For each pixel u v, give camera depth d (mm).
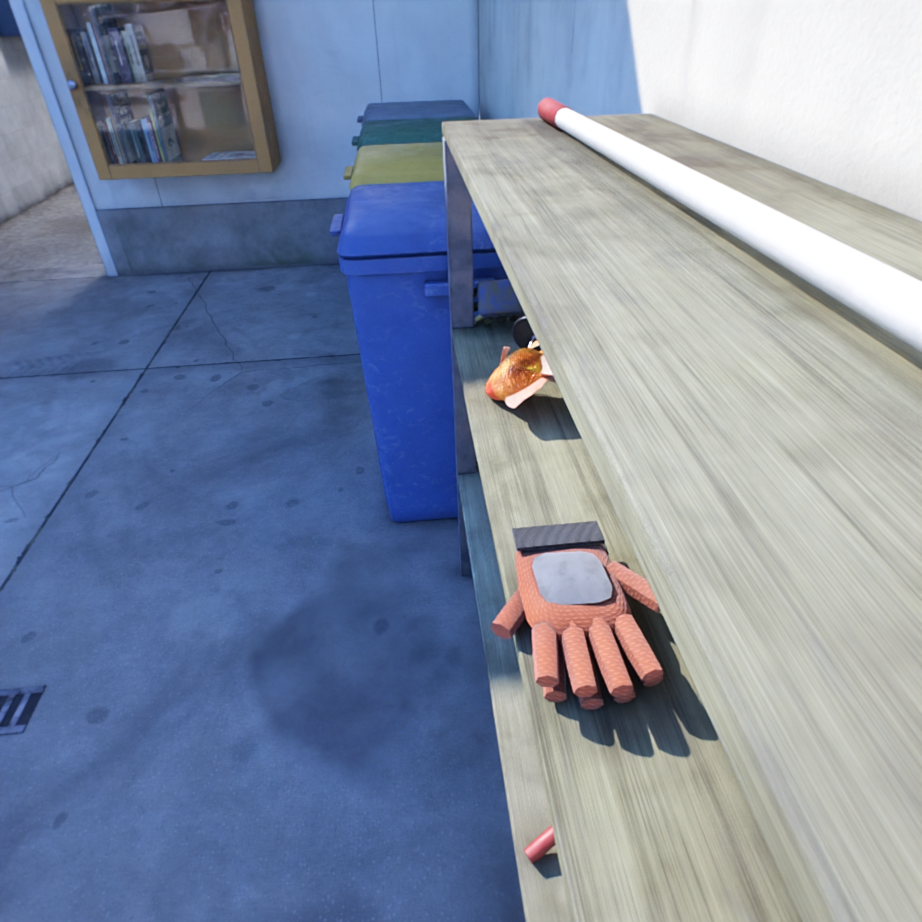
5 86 4250
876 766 145
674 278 400
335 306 2833
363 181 1619
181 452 1920
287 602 1425
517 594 587
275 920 928
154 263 3211
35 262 3431
